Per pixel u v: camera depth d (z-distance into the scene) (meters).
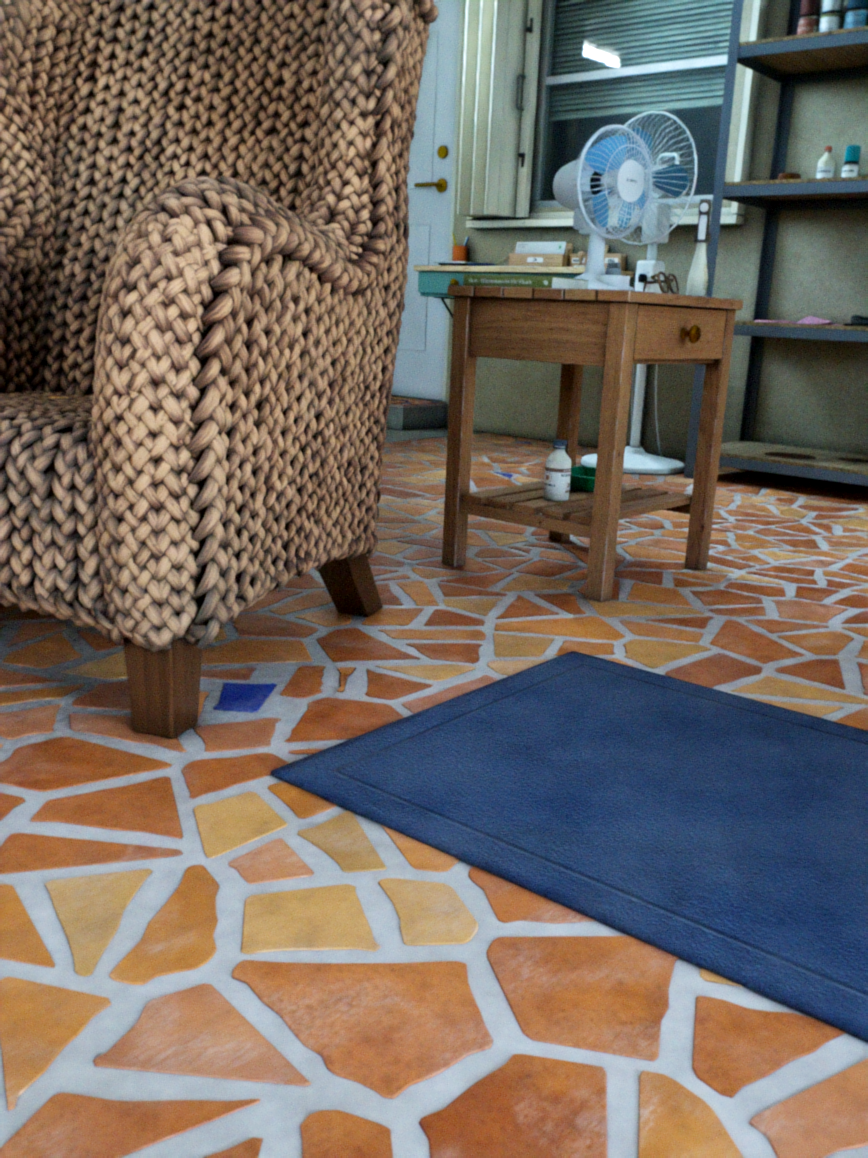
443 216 4.756
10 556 1.288
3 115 1.767
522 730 1.354
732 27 3.300
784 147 3.692
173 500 1.198
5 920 0.904
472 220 4.608
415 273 4.909
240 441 1.275
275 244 1.255
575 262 4.239
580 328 1.944
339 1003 0.816
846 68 3.515
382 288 1.627
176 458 1.186
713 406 2.214
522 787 1.191
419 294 4.914
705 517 2.269
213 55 1.803
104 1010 0.798
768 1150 0.693
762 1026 0.813
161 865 1.006
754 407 3.916
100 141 1.848
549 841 1.071
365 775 1.203
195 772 1.203
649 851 1.060
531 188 4.472
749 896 0.986
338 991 0.831
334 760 1.238
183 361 1.163
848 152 3.446
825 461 3.447
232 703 1.414
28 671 1.502
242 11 1.787
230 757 1.250
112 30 1.858
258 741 1.296
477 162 4.296
